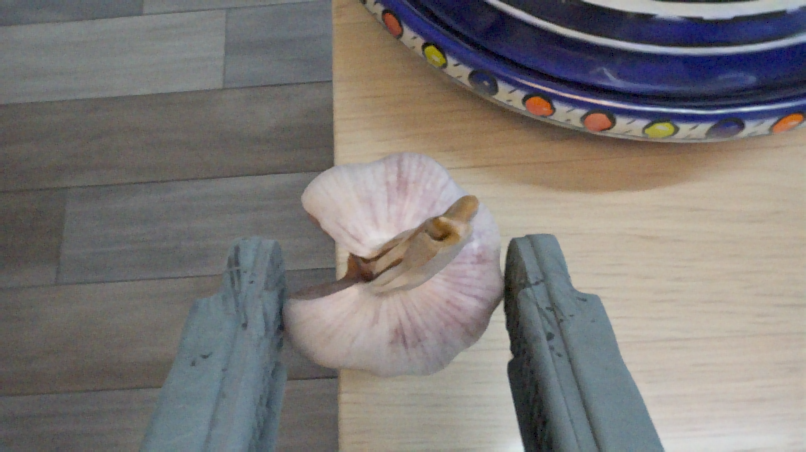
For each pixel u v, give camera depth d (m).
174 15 1.231
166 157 1.135
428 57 0.234
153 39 1.216
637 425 0.106
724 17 0.207
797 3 0.205
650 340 0.263
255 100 1.161
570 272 0.274
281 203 1.094
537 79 0.223
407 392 0.263
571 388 0.113
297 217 1.084
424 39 0.229
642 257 0.274
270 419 0.135
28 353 1.038
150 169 1.129
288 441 0.970
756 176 0.283
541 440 0.127
